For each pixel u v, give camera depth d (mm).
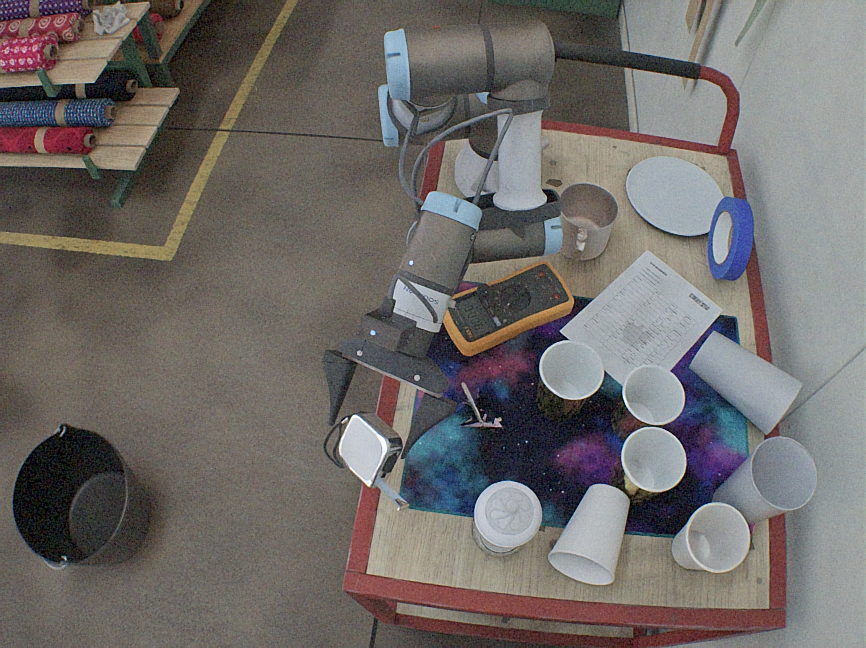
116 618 1359
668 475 719
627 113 2232
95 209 2023
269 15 2582
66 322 1793
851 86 714
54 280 1874
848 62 719
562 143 1066
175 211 2007
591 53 987
